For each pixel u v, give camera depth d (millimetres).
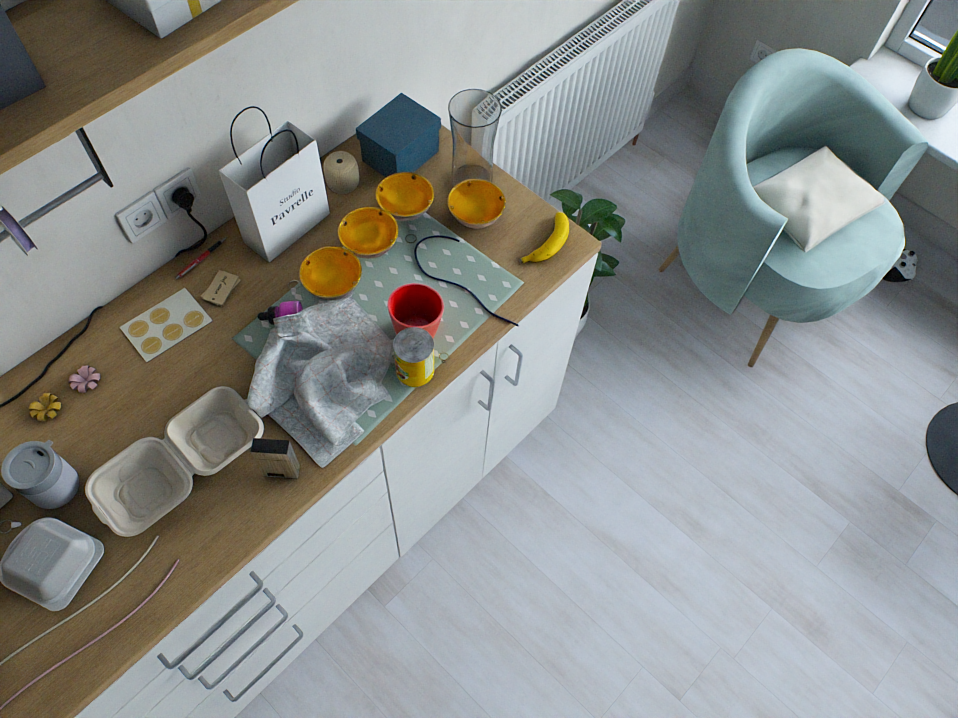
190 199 1572
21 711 1263
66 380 1543
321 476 1468
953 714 2160
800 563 2344
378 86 1833
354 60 1717
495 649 2199
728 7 2928
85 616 1336
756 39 2930
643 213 2953
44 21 1110
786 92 2354
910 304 2800
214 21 1122
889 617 2278
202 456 1476
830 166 2379
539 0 2097
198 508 1431
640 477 2455
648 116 3178
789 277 2314
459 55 1989
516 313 1652
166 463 1443
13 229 1178
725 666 2198
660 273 2826
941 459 2509
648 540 2361
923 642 2248
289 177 1572
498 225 1760
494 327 1634
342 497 1561
